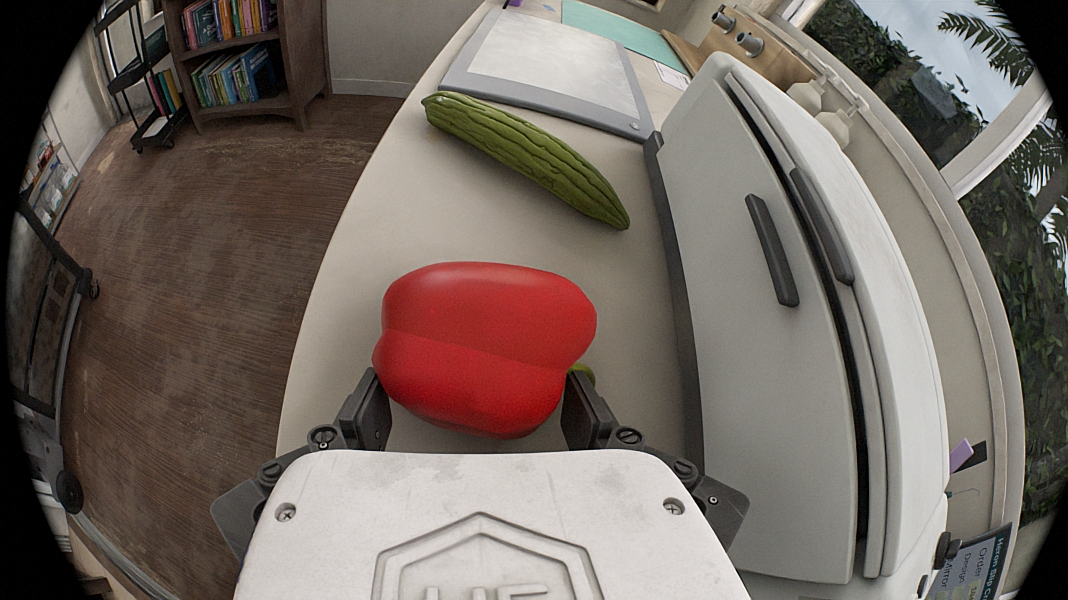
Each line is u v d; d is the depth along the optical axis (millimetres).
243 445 602
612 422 111
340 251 171
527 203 227
